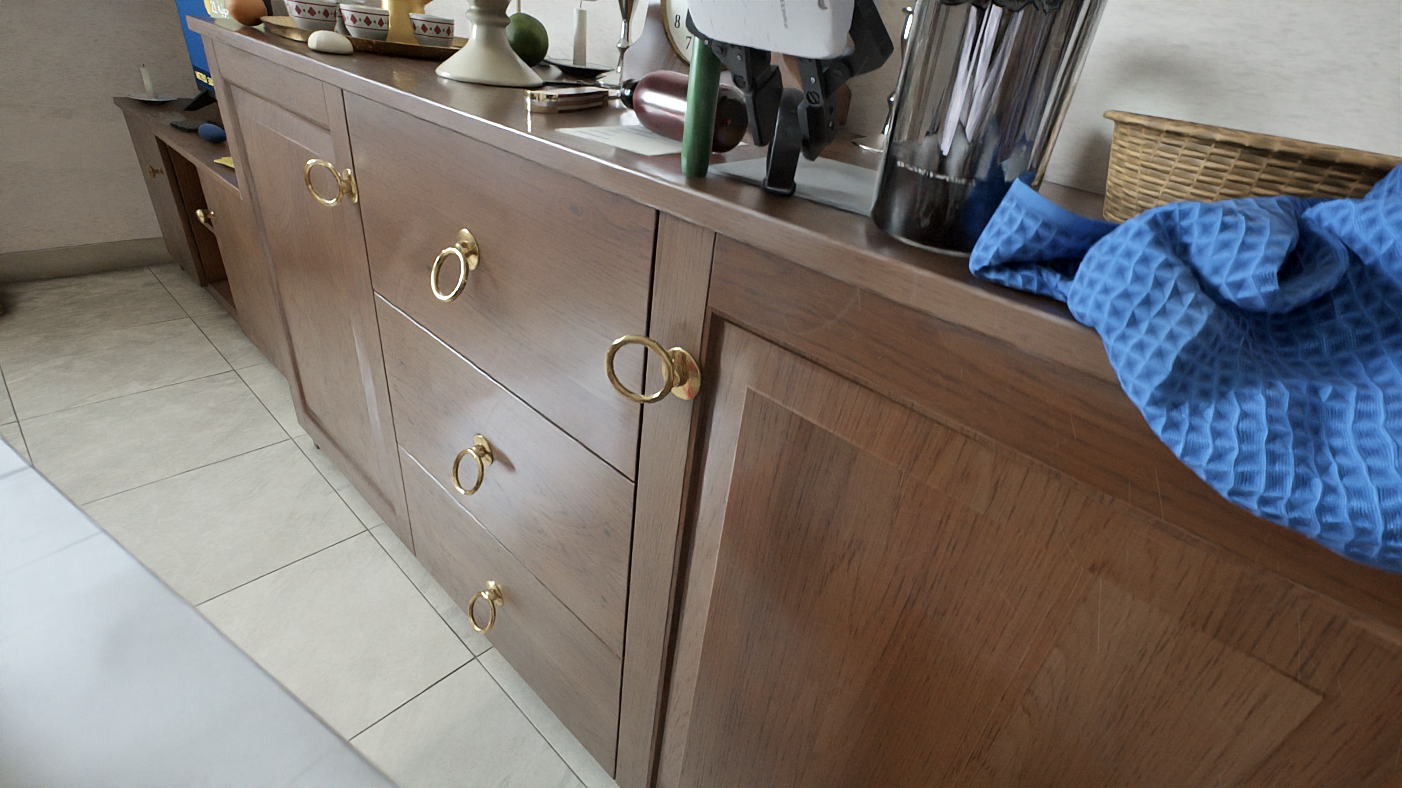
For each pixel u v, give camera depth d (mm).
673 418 504
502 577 851
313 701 922
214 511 1209
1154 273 244
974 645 384
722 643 559
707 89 408
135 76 1889
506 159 547
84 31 1770
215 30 906
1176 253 255
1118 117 462
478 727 924
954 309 314
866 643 443
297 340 1171
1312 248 259
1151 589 307
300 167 885
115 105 1882
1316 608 270
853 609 441
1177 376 237
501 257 601
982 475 351
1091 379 294
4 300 1769
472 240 623
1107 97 639
